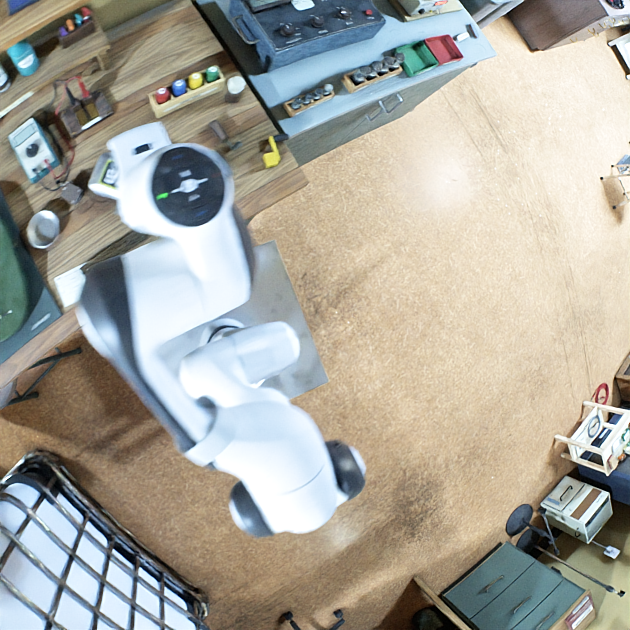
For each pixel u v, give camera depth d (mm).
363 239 2072
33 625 720
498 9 1567
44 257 867
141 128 430
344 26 1000
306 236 1989
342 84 1122
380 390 2112
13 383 1057
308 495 476
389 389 2127
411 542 2200
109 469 1725
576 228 2550
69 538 1280
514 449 2404
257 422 456
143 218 347
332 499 513
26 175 842
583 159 2597
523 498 2459
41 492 1343
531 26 2300
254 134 1014
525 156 2402
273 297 1234
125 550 1643
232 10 979
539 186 2436
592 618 1616
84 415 1694
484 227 2292
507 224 2345
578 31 2006
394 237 2121
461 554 2320
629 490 2029
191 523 1838
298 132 1089
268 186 1028
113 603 1170
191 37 953
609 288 2680
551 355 2477
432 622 2073
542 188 2444
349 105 1129
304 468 466
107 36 881
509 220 2351
